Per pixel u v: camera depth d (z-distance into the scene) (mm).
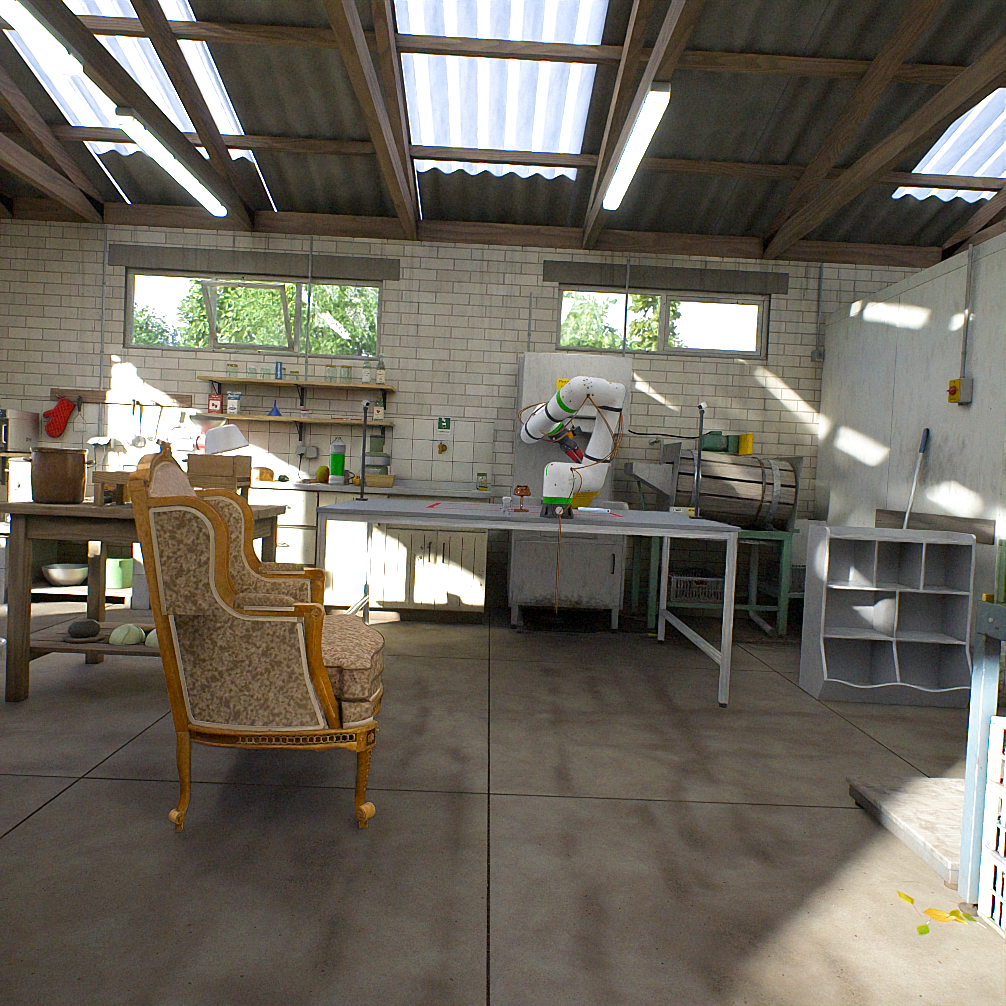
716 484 4890
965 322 3748
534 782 2396
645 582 5504
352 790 2274
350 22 2819
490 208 5427
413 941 1561
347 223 5383
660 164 4792
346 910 1658
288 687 1973
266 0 3826
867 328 4808
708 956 1558
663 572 4524
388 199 5380
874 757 2768
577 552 4722
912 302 4301
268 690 1964
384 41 3773
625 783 2423
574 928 1632
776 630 4897
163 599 1939
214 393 5405
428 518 3253
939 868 1892
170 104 4547
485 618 5060
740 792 2395
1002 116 4411
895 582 3675
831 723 3146
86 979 1401
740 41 3932
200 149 4914
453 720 2957
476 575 4765
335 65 4217
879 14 3795
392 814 2129
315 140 4748
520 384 5125
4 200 5244
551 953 1543
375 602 4759
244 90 4450
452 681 3505
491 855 1927
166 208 5357
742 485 4893
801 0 3724
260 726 1945
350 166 5069
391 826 2057
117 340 5379
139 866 1796
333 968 1465
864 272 5460
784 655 4378
